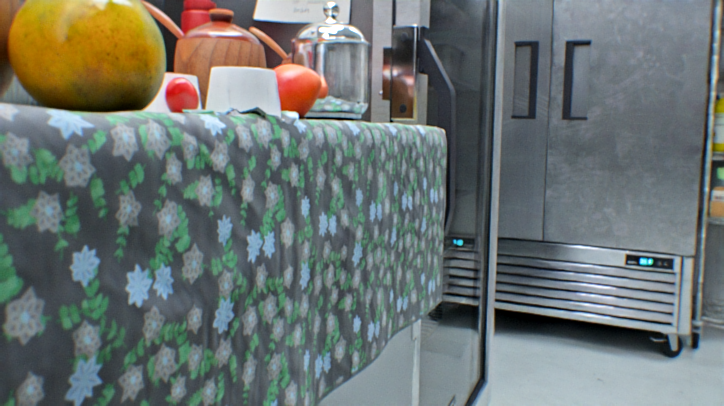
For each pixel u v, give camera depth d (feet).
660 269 9.085
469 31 4.633
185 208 1.074
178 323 1.061
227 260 1.192
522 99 9.794
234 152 1.206
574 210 9.478
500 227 9.949
